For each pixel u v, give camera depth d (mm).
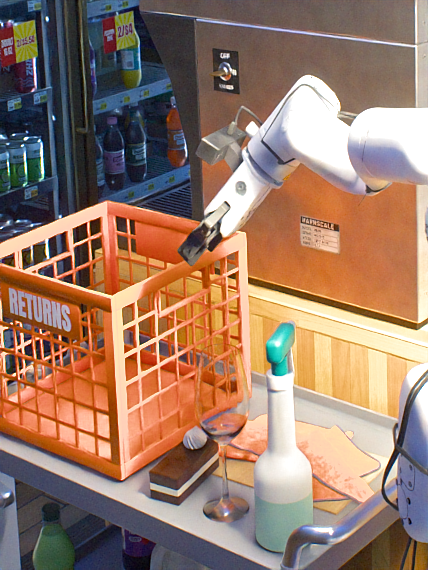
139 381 2099
